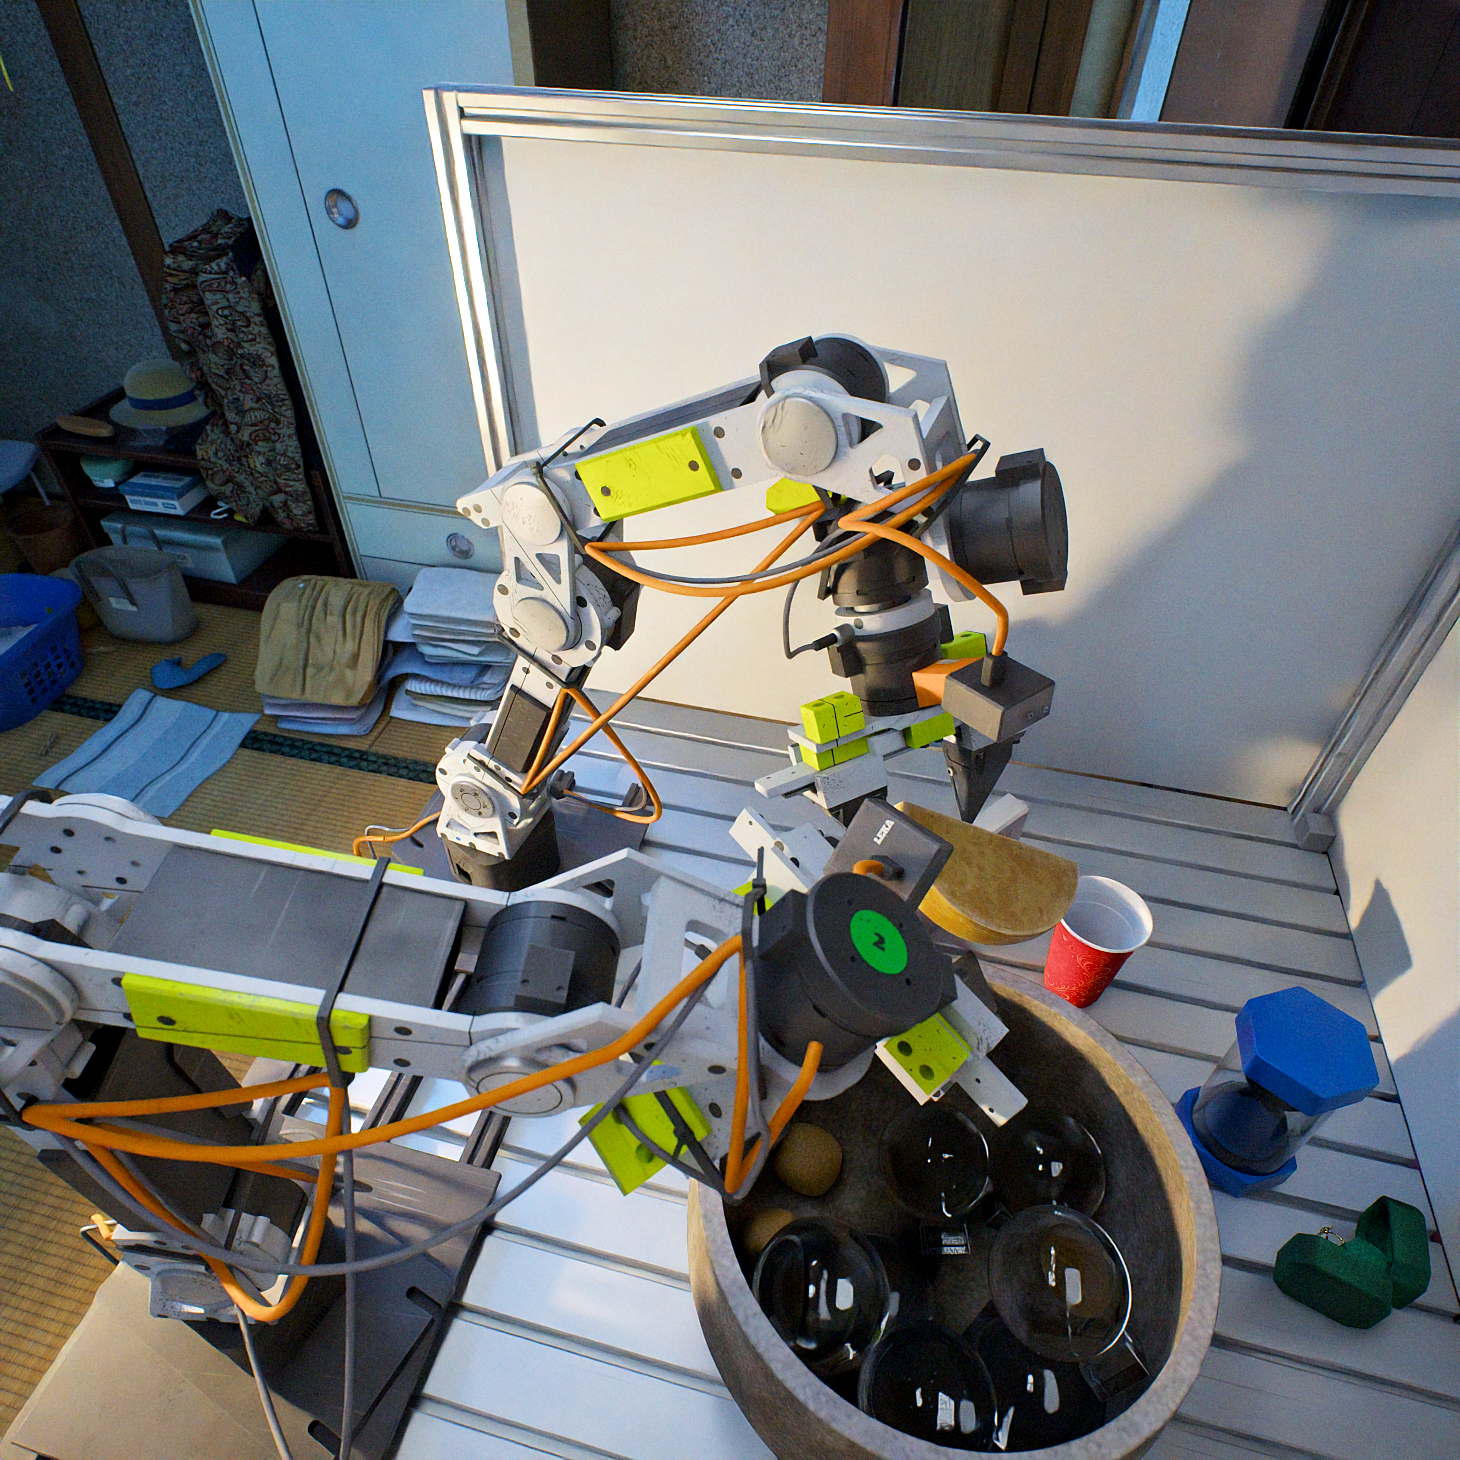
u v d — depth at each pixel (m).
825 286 0.804
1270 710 0.966
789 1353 0.494
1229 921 0.925
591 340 0.886
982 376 0.821
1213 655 0.941
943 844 0.418
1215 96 2.132
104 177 2.343
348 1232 0.355
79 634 2.529
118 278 2.532
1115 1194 0.666
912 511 0.472
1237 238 0.711
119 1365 0.618
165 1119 0.463
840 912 0.346
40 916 0.390
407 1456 0.605
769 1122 0.349
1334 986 0.872
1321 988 0.870
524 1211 0.717
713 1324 0.548
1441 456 0.774
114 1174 0.421
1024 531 0.478
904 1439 0.468
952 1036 0.445
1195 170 0.665
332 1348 0.617
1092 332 0.777
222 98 1.743
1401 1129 0.772
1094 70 2.703
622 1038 0.322
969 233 0.752
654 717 1.141
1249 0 1.993
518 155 0.796
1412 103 1.394
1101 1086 0.648
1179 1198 0.572
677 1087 0.380
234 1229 0.492
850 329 0.822
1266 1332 0.662
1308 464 0.803
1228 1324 0.666
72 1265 1.385
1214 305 0.743
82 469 2.506
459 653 2.222
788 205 0.770
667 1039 0.324
